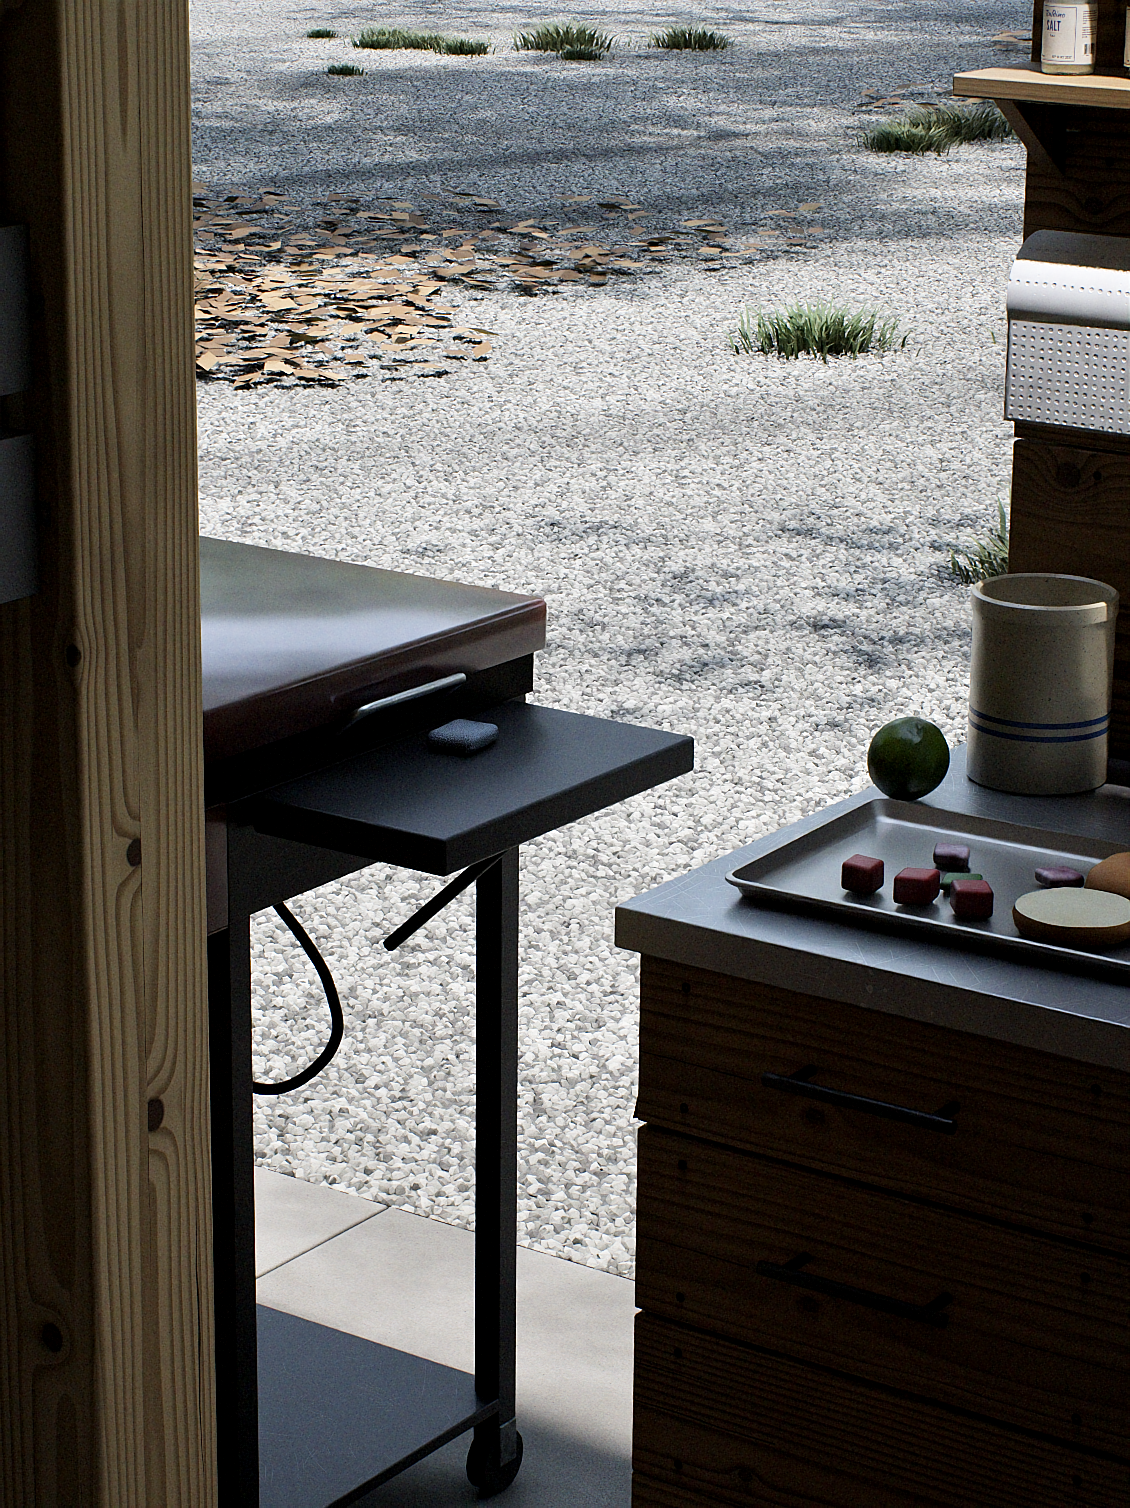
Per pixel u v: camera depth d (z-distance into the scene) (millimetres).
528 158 14276
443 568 7760
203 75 17043
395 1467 3650
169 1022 2788
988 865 3002
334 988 3698
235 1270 3372
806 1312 2903
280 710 3251
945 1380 2839
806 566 7818
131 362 2621
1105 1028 2663
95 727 2658
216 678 3265
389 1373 3841
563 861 5870
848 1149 2842
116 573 2647
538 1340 4181
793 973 2814
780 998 2846
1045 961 2780
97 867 2687
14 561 2605
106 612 2646
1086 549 3279
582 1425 3980
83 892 2682
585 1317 4240
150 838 2732
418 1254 4404
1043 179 3219
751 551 7942
